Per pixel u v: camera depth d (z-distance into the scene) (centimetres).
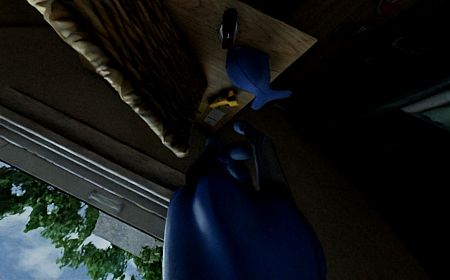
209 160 9.9
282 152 62.5
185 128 20.8
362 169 67.5
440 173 41.5
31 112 33.1
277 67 28.4
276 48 26.1
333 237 39.6
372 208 56.5
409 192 45.3
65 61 53.4
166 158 38.5
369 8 61.2
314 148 77.5
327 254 35.3
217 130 56.7
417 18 54.9
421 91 43.4
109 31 12.5
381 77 72.0
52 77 45.0
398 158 47.8
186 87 24.7
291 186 48.6
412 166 46.3
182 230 6.1
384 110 50.6
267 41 25.8
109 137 35.8
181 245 5.7
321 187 54.3
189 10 26.7
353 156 72.9
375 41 64.9
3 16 54.0
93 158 28.8
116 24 14.1
